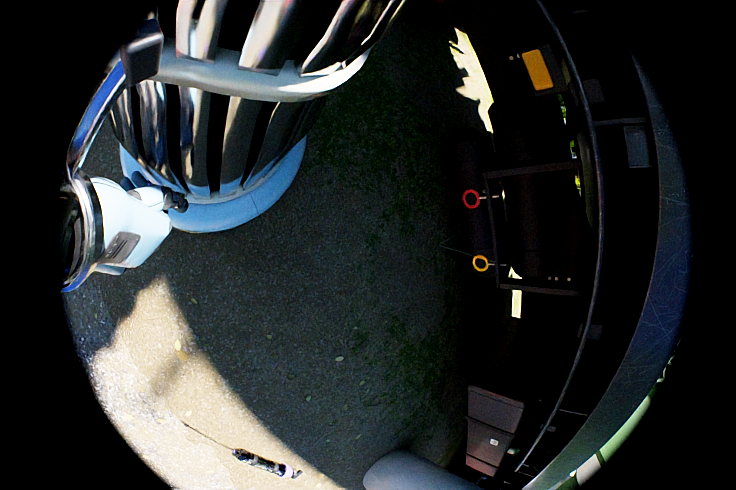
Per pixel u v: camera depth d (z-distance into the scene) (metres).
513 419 0.613
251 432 0.540
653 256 0.144
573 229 0.758
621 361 0.192
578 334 0.313
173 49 0.059
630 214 0.328
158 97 0.089
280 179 0.444
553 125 0.673
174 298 0.445
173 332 0.432
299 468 0.636
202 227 0.350
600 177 0.196
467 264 0.946
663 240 0.124
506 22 0.571
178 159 0.182
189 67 0.070
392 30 0.977
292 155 0.457
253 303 0.610
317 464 0.699
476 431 0.822
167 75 0.068
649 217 0.208
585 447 0.231
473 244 0.870
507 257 0.864
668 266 0.119
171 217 0.301
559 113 0.628
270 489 0.514
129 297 0.345
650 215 0.202
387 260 0.978
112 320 0.293
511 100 0.769
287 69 0.111
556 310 0.920
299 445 0.658
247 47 0.074
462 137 0.747
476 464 0.940
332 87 0.142
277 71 0.102
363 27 0.088
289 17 0.064
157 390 0.352
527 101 0.716
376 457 0.955
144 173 0.239
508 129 0.599
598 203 0.210
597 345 0.556
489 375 0.770
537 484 0.371
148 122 0.105
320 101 0.231
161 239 0.143
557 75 0.227
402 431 1.095
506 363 0.792
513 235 0.747
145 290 0.384
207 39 0.059
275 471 0.508
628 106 0.196
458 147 0.764
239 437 0.504
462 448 1.991
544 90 0.259
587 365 0.634
